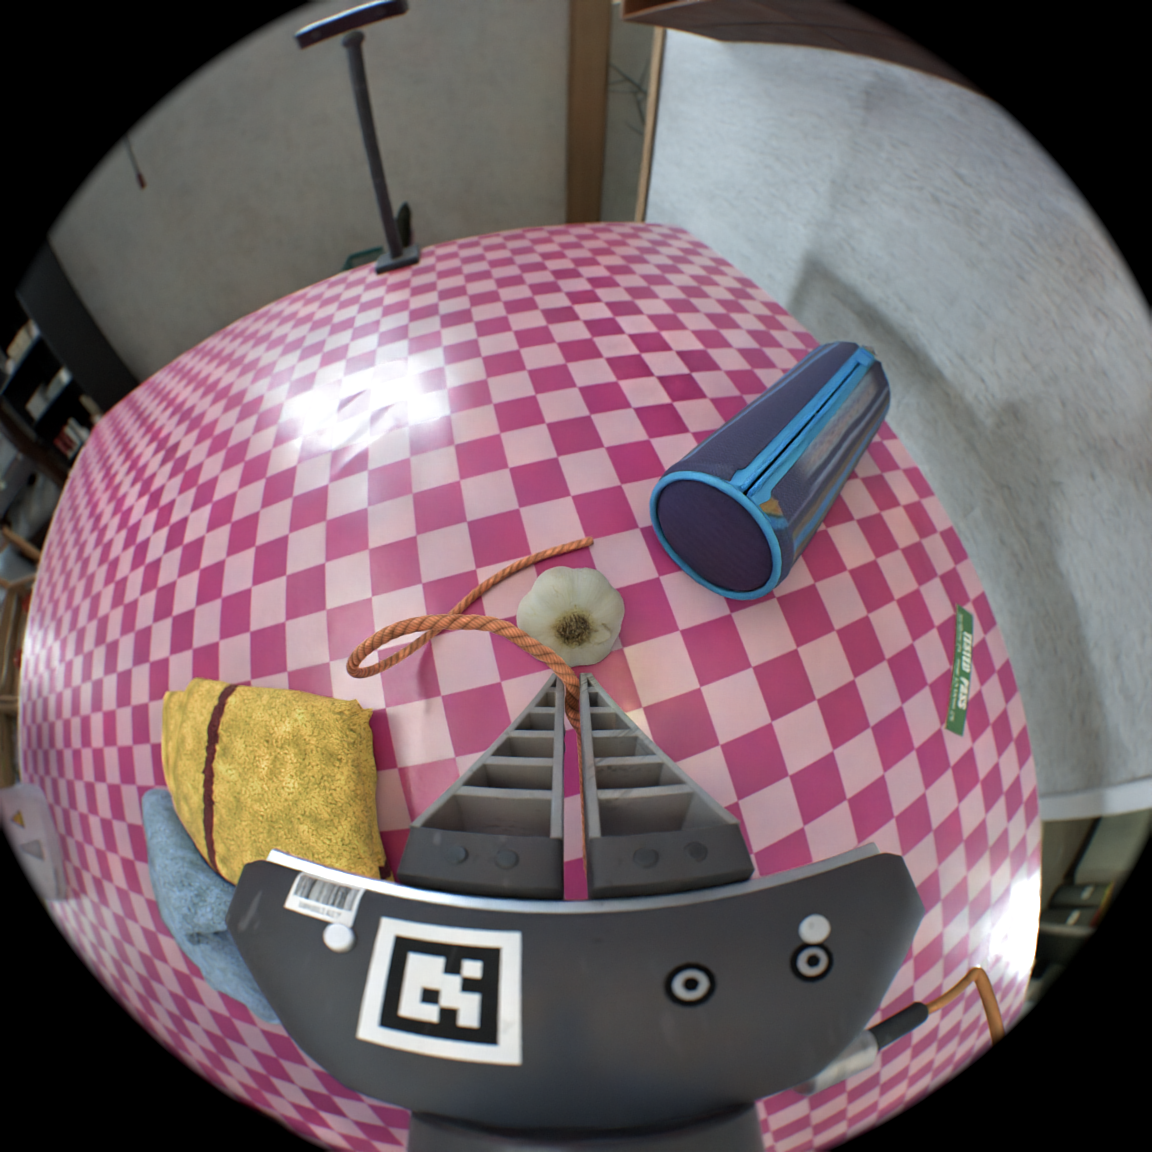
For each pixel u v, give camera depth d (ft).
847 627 0.683
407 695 0.621
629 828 0.279
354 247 4.435
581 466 0.817
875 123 0.664
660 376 0.949
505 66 2.298
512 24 1.572
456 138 3.315
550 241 1.361
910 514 0.807
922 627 0.682
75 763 0.416
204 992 0.245
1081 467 0.632
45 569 0.668
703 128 1.720
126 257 1.923
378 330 1.059
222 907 0.280
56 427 2.340
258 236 3.362
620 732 0.340
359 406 0.901
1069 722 0.740
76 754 0.429
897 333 1.397
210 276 3.414
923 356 1.303
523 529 0.753
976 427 1.151
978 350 0.974
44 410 1.765
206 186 2.015
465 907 0.168
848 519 0.788
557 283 1.166
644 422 0.876
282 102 1.527
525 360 0.965
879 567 0.740
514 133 3.478
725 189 1.989
